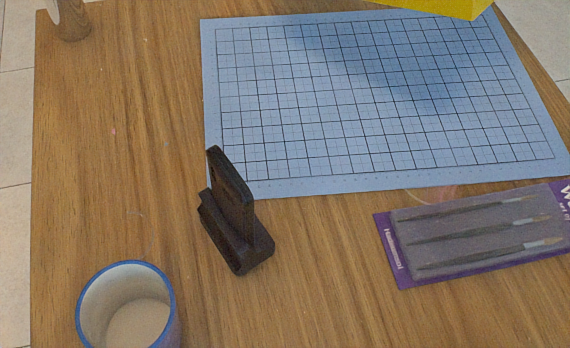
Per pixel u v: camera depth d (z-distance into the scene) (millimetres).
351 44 732
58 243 550
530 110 665
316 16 767
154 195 586
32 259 539
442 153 623
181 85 685
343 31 748
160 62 710
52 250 545
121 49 723
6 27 1811
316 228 565
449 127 647
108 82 686
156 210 575
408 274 534
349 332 500
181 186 593
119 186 592
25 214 1382
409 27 755
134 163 611
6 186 1433
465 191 596
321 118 652
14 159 1486
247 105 662
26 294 1253
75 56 714
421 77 696
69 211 573
